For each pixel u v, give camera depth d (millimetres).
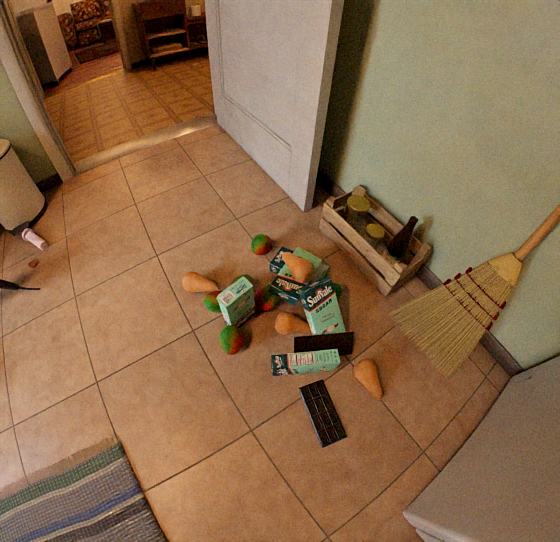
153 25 2075
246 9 784
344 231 915
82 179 1174
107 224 1006
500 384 720
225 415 653
